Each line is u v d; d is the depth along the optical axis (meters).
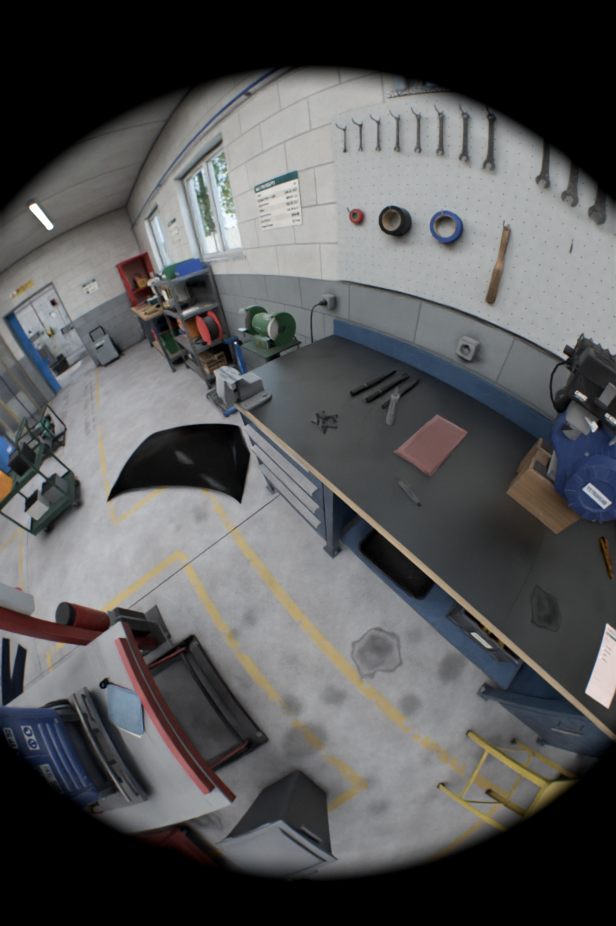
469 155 0.261
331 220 0.787
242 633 1.184
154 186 1.384
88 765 0.227
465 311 0.675
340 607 1.245
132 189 1.725
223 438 2.003
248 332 1.319
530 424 0.712
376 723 0.847
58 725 0.249
